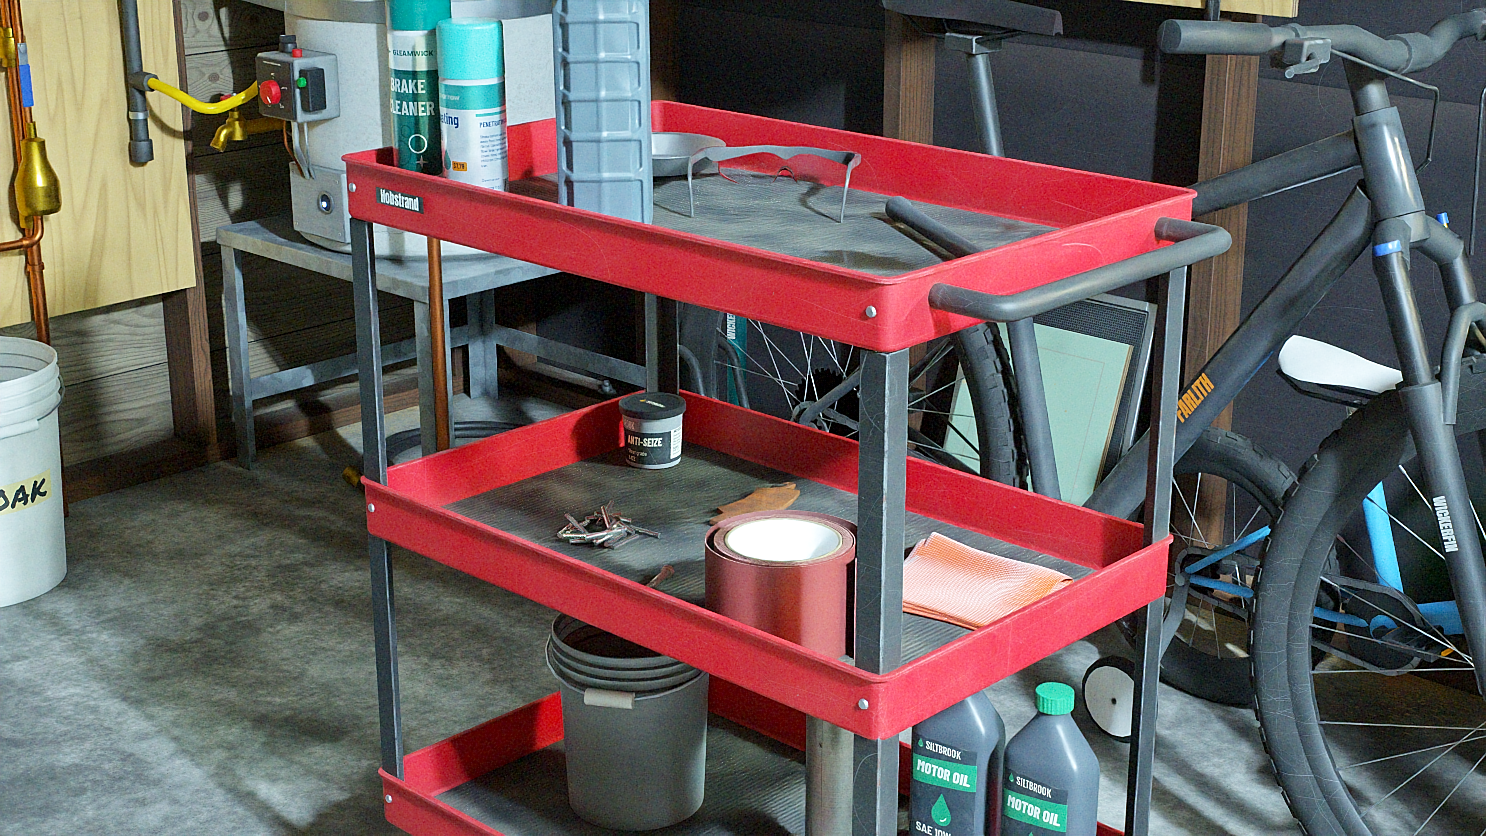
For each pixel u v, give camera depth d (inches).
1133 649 122.05
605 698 89.31
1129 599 80.87
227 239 149.63
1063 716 84.12
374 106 137.70
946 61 139.45
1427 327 120.17
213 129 154.44
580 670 90.26
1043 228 82.26
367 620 129.40
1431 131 86.08
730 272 70.57
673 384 99.89
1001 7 102.66
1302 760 94.97
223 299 158.24
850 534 78.04
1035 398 106.41
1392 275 85.16
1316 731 94.70
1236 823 105.68
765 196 87.73
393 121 83.57
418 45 82.02
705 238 70.92
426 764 94.76
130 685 120.72
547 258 76.92
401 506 86.95
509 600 132.33
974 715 86.95
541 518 90.36
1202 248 73.12
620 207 78.14
